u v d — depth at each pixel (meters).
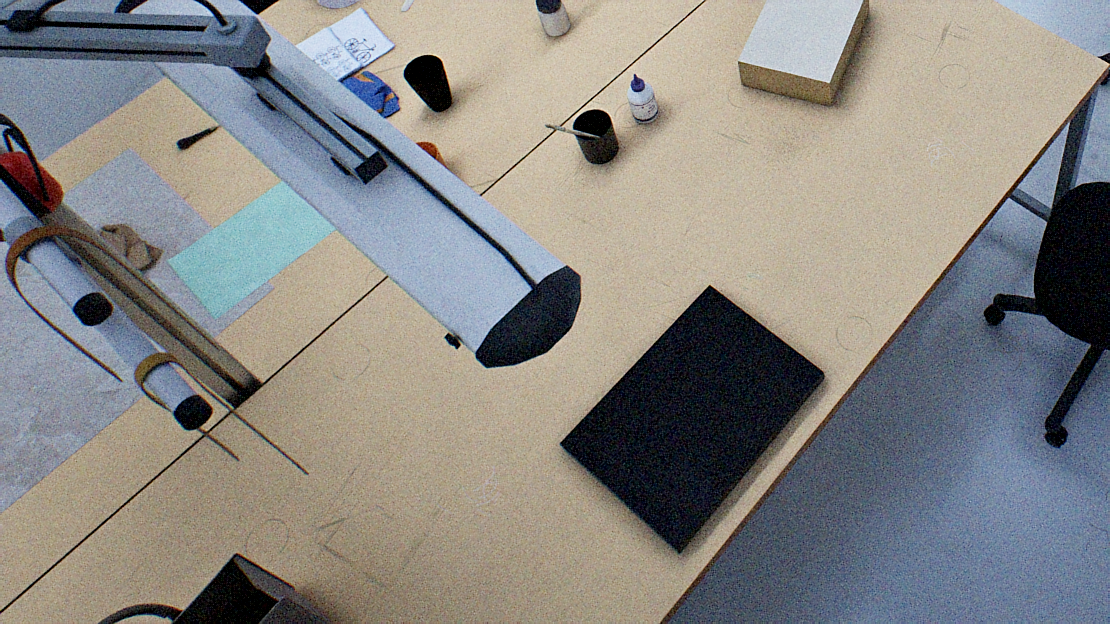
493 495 2.033
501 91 2.793
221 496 2.034
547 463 2.069
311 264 2.487
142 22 1.244
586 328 2.240
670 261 2.334
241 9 1.425
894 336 2.246
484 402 2.144
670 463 2.039
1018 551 2.799
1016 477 2.915
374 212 1.222
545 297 1.157
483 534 1.990
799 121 2.561
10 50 1.250
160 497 2.033
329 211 1.236
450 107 2.762
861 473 2.924
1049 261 2.781
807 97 2.579
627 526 1.997
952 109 2.581
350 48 2.877
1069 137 2.878
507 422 2.118
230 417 2.127
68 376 2.323
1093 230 2.831
